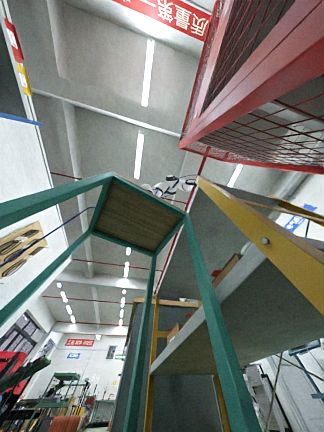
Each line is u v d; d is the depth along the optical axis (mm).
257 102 134
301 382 2461
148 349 776
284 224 2922
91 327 8092
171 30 1787
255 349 408
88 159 2959
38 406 2200
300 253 122
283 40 97
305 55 75
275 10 410
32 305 5824
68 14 1880
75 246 459
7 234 1398
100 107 2086
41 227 1772
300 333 328
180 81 2295
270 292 204
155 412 595
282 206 555
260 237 170
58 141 2749
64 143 2510
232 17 416
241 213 218
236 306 230
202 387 697
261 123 574
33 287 317
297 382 2441
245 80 138
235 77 172
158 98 2412
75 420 1420
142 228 581
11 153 1272
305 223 2523
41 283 335
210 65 400
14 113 1012
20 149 1341
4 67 878
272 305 231
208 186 400
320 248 152
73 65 2156
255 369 2361
